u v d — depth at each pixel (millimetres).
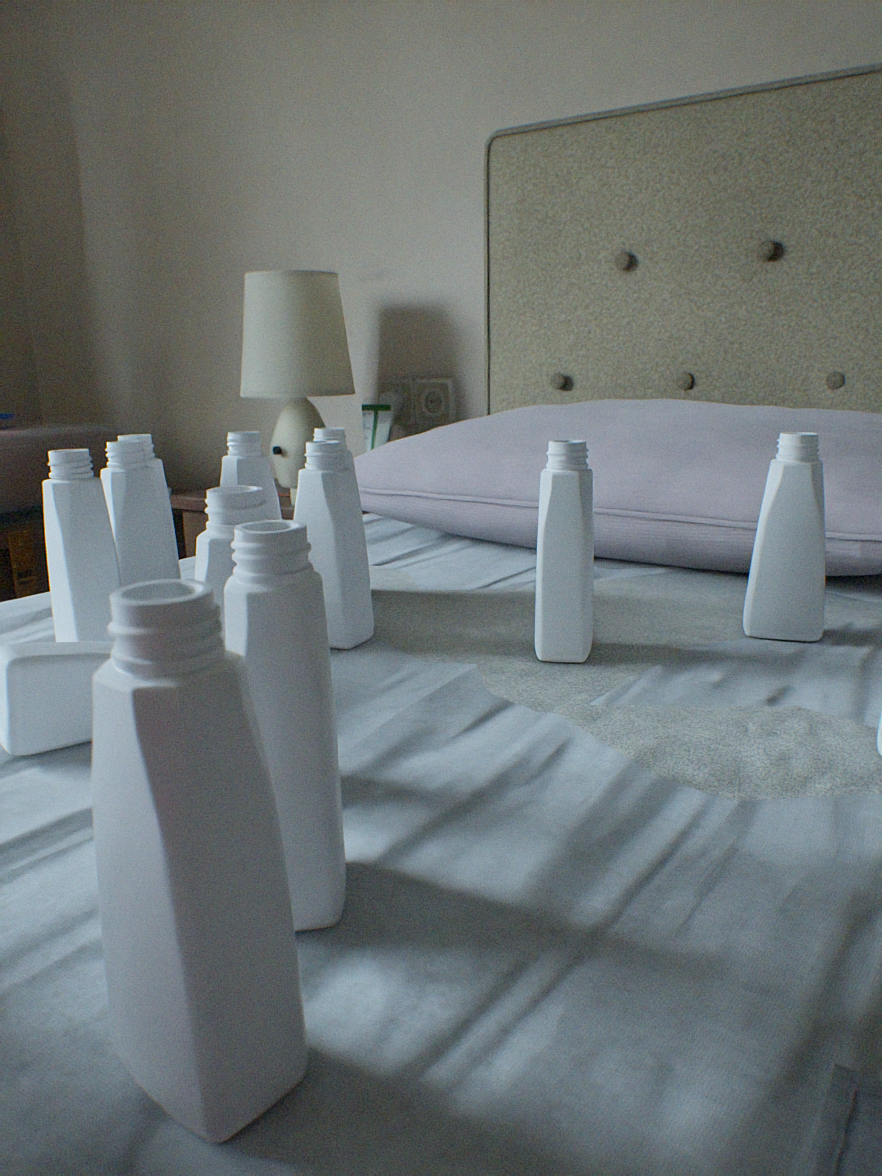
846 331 1160
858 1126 239
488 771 450
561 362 1392
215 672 222
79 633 597
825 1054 265
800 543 621
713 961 307
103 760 227
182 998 226
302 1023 251
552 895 346
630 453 823
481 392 1591
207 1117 233
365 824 401
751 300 1216
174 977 225
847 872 358
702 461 786
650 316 1293
